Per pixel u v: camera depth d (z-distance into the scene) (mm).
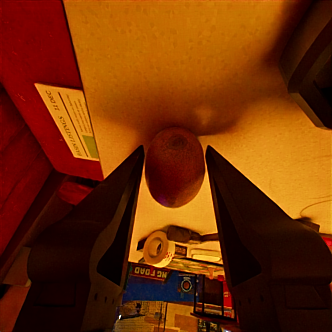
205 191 188
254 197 80
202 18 73
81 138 592
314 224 198
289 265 55
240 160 141
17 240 681
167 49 84
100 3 74
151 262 299
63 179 841
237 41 78
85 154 663
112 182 88
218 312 6974
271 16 70
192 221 264
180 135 103
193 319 6742
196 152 102
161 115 116
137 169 105
